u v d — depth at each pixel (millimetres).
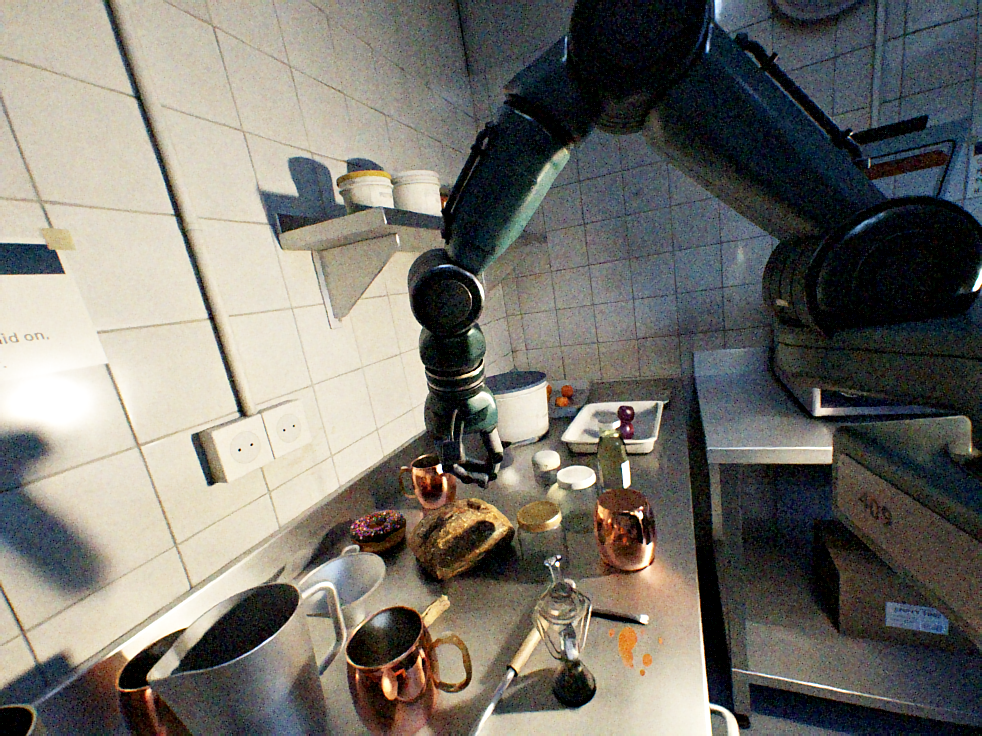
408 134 1221
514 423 1178
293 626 435
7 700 455
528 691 477
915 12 1188
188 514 624
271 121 800
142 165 602
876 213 280
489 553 706
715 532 1680
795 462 941
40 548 486
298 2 882
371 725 431
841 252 282
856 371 294
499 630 568
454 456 373
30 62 506
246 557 678
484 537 695
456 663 528
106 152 566
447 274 349
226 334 673
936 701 1017
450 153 1450
